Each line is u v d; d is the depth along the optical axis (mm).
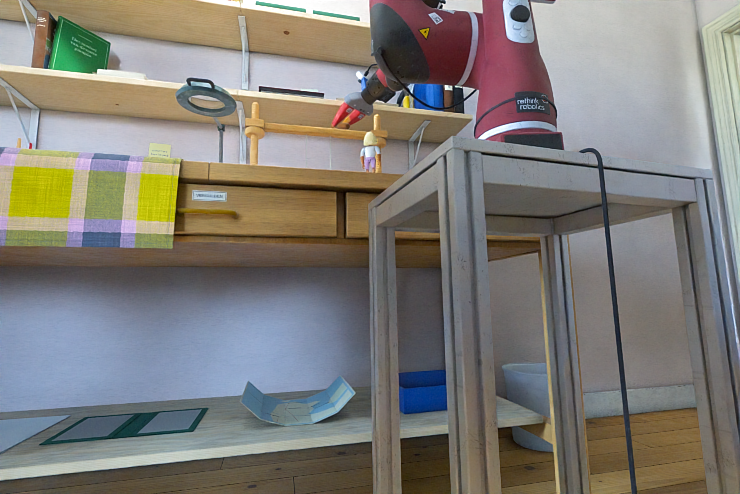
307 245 915
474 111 1840
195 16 1414
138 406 1211
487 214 794
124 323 1373
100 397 1325
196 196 824
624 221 698
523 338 1736
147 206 765
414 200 544
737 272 2061
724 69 2141
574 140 1957
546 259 847
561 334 803
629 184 525
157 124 1492
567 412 782
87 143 1425
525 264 1791
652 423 1662
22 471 768
